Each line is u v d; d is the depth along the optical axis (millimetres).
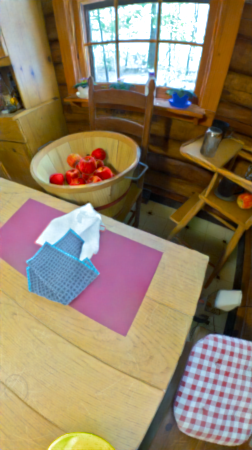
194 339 519
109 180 532
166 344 274
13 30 510
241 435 284
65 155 803
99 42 679
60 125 1159
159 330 289
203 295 1017
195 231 1304
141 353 267
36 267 349
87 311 311
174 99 699
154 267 360
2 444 162
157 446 322
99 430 192
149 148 1106
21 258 379
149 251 383
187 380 411
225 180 674
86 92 858
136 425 196
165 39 569
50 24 624
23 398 217
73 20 592
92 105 719
